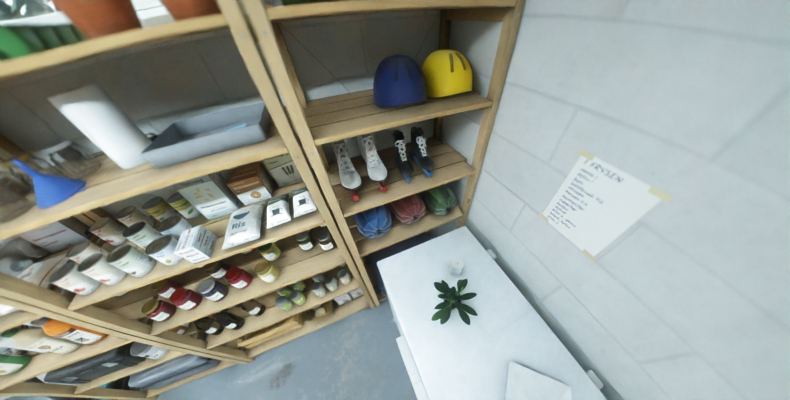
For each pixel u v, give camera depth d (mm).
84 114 422
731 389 366
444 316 774
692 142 352
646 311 512
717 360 384
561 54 522
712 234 358
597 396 618
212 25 348
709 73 302
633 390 593
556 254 749
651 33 353
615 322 603
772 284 291
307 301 1240
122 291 615
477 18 688
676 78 344
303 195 835
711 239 362
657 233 449
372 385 1296
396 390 1272
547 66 567
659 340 495
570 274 716
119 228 745
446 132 1198
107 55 529
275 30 522
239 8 347
